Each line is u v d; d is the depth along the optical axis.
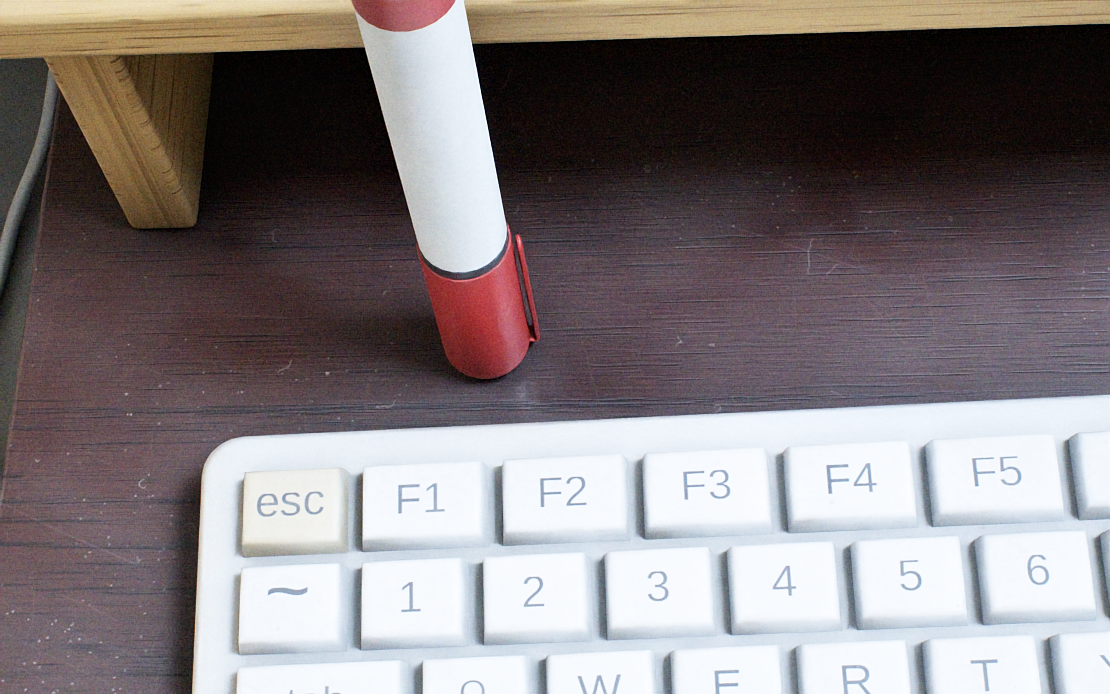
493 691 0.376
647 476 0.391
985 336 0.424
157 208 0.443
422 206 0.365
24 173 0.651
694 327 0.431
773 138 0.450
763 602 0.379
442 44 0.321
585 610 0.382
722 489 0.388
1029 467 0.385
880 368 0.423
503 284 0.394
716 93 0.456
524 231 0.444
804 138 0.449
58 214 0.456
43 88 0.674
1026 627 0.379
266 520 0.393
